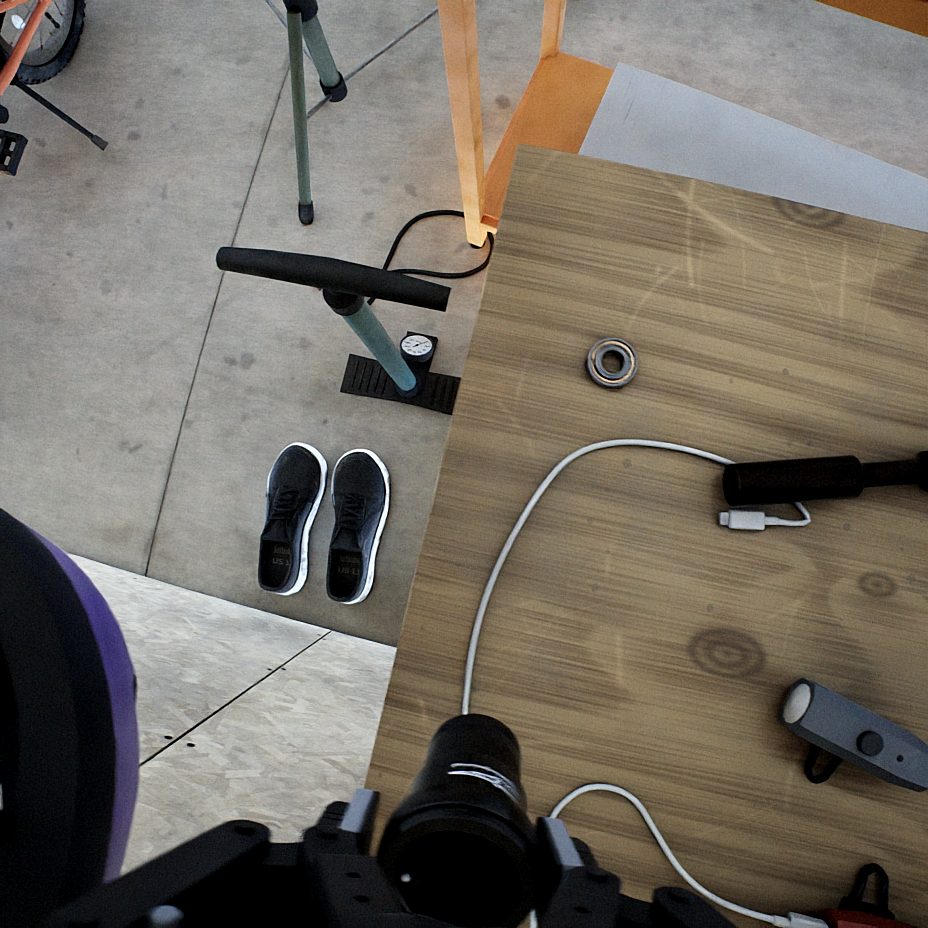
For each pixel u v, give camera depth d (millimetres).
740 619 390
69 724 182
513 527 407
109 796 196
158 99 1406
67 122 1335
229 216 1363
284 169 1363
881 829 372
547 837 165
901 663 380
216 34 1410
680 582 396
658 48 1323
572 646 397
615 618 397
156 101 1406
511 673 399
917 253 401
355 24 1384
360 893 110
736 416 402
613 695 393
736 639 390
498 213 1161
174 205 1377
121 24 1435
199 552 1302
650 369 409
